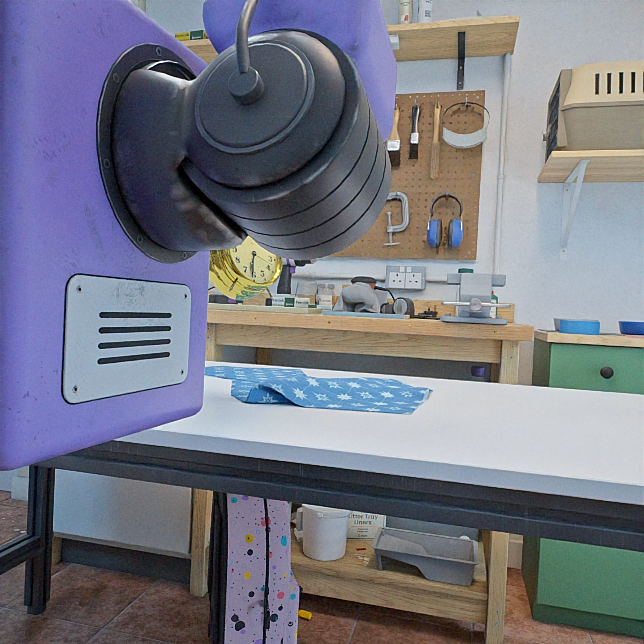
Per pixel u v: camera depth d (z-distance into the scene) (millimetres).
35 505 1599
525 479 574
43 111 252
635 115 1639
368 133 282
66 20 262
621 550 1590
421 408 920
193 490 1756
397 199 2096
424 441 684
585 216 1979
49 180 257
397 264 2140
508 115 2039
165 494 1758
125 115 287
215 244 326
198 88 285
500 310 2031
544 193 2011
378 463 613
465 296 1405
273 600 1296
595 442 725
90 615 1602
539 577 1643
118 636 1509
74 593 1717
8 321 245
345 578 1632
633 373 1579
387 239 2123
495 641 1521
